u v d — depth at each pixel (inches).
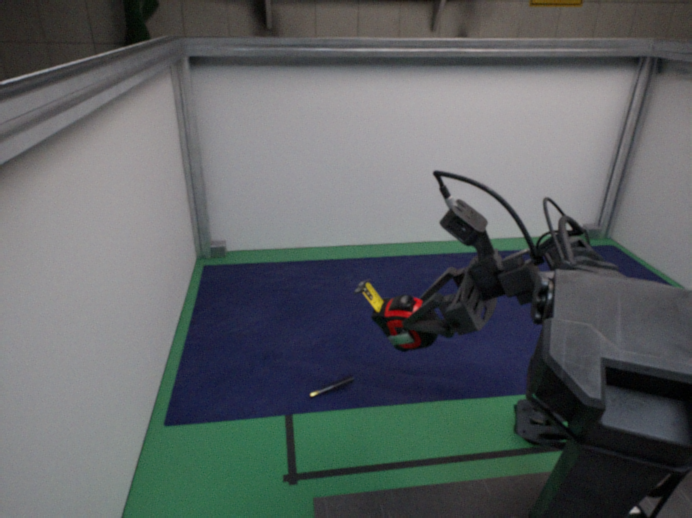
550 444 22.69
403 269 52.32
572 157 56.45
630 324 9.98
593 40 49.38
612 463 10.18
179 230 45.56
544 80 52.07
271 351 39.54
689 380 8.99
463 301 21.75
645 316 10.07
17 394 17.02
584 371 9.22
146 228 34.33
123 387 27.93
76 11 65.56
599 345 9.55
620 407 9.45
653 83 52.23
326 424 32.74
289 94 49.15
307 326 42.70
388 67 49.31
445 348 40.20
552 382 10.12
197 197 51.25
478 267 23.27
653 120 52.73
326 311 44.86
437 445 31.31
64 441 20.37
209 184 52.05
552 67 51.58
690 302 10.19
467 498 25.89
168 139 42.87
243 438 31.60
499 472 29.57
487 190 20.98
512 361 38.85
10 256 16.99
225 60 46.99
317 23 69.86
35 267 18.65
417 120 52.08
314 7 68.93
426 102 51.37
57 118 17.54
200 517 26.72
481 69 50.66
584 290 10.66
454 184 55.92
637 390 9.61
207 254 53.85
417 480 28.97
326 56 46.64
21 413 17.22
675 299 10.27
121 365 27.76
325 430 32.28
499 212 58.30
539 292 11.50
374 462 30.07
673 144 50.26
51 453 19.23
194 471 29.33
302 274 51.03
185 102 47.01
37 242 18.90
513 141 54.61
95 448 23.55
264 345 40.22
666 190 51.42
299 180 53.20
